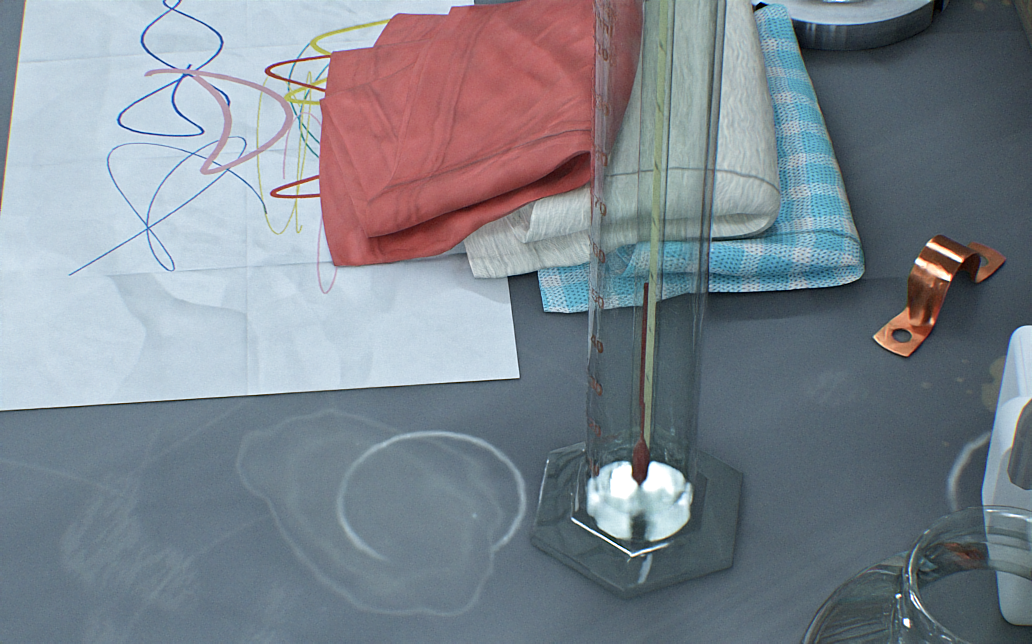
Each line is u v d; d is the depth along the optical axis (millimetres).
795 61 836
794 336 753
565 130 761
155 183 810
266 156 820
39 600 678
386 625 670
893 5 860
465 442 721
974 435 721
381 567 686
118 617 673
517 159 762
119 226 794
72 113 838
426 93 822
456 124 804
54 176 813
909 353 746
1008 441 612
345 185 803
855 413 728
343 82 844
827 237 765
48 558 689
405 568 685
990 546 689
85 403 734
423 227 781
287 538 694
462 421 728
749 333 755
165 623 671
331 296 768
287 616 673
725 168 766
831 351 748
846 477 709
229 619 672
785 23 847
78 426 728
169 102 842
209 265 779
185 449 720
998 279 772
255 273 776
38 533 696
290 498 706
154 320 761
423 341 752
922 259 750
